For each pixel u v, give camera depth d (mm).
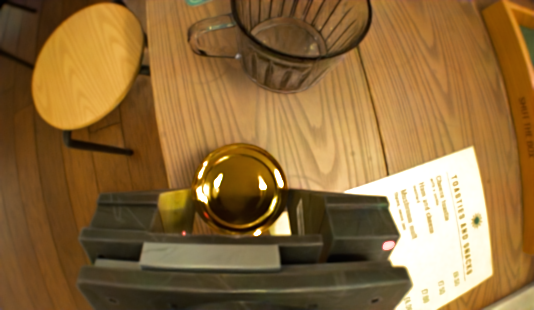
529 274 287
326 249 107
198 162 229
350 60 237
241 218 176
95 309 82
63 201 897
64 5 816
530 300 278
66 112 475
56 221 897
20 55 804
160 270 81
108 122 902
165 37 217
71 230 908
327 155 241
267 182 176
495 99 260
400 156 249
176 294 76
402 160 249
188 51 220
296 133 237
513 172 269
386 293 86
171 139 225
